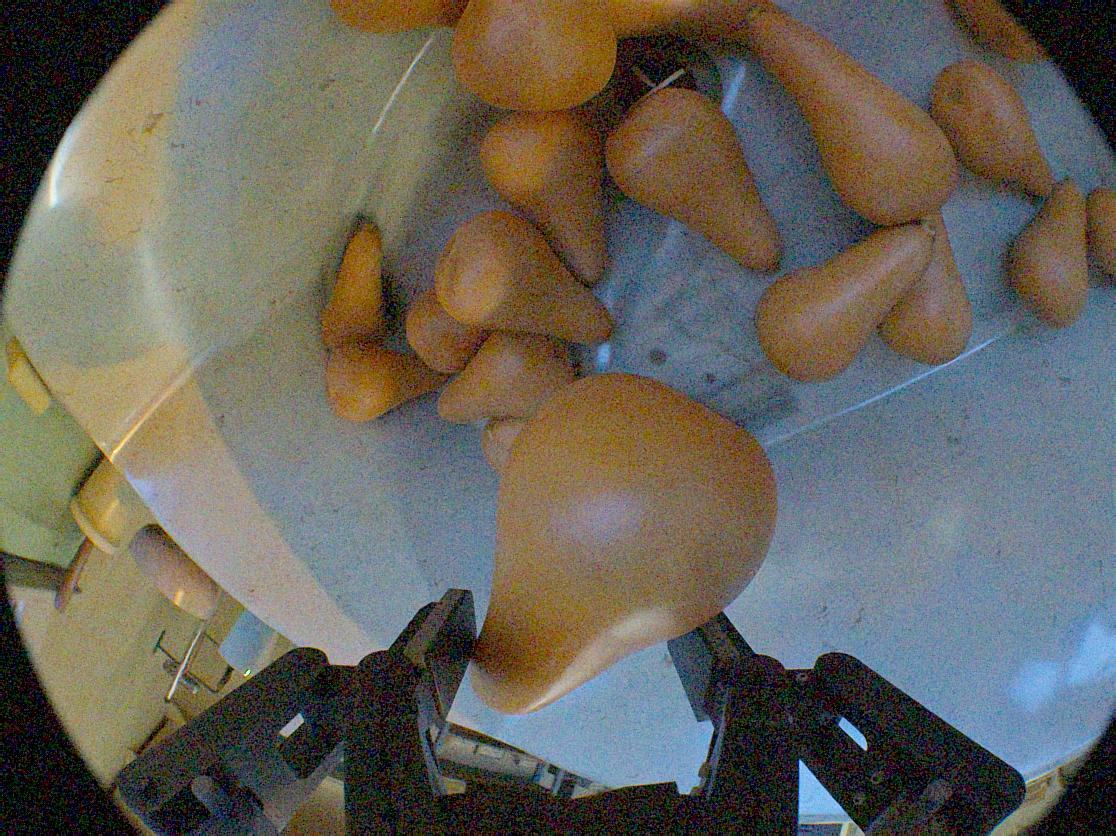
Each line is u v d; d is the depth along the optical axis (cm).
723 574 5.6
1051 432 8.1
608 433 5.8
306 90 9.0
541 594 6.3
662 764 14.9
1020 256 8.0
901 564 13.7
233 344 20.4
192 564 17.6
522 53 6.9
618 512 5.3
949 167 6.0
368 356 23.9
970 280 12.9
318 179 17.0
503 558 7.1
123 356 8.5
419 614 8.5
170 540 16.3
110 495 13.6
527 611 6.8
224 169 8.6
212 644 102.8
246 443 20.0
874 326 13.6
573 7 5.8
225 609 119.2
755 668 5.6
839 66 6.1
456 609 8.4
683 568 5.3
